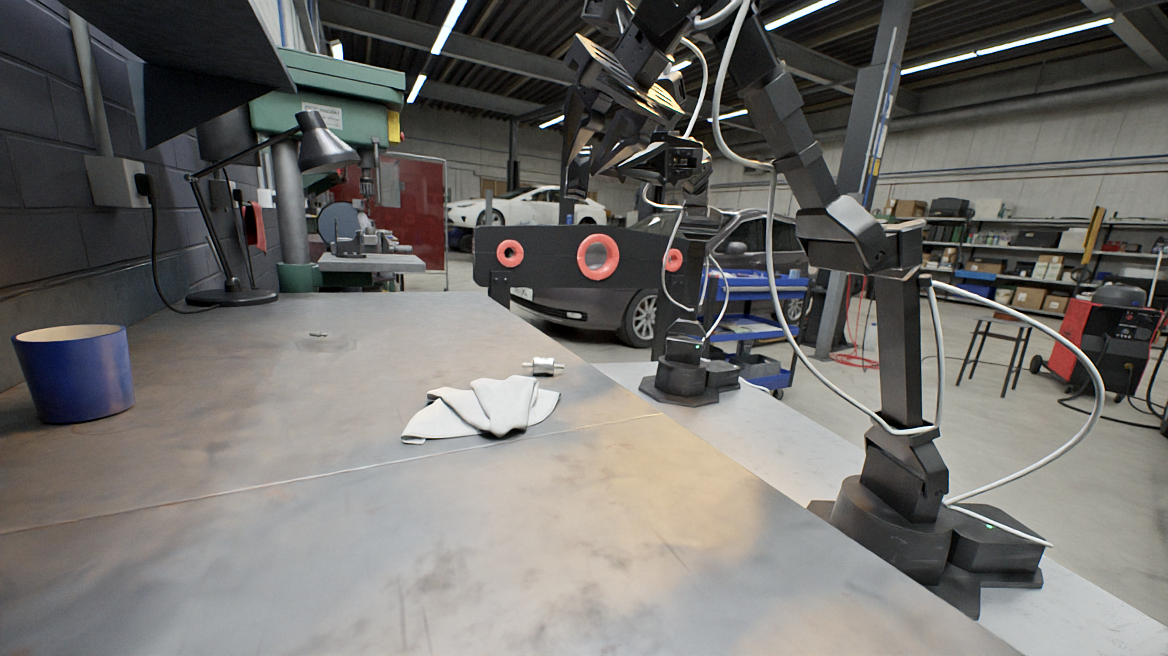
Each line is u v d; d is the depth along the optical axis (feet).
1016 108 28.509
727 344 15.143
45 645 0.749
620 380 3.832
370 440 1.485
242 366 2.060
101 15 2.209
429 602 0.884
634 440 1.623
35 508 1.063
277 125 4.127
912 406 1.654
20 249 1.915
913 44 27.355
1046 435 9.368
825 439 2.980
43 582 0.867
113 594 0.852
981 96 32.131
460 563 0.989
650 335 13.826
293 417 1.605
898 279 1.515
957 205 32.377
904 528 1.671
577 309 12.387
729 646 0.837
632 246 7.357
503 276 6.505
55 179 2.168
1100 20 19.157
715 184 56.198
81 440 1.362
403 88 4.449
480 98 43.365
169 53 2.721
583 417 1.784
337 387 1.900
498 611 0.875
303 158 3.206
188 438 1.416
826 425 9.030
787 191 46.915
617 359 12.478
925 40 26.768
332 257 4.731
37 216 2.029
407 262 4.789
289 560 0.962
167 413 1.567
